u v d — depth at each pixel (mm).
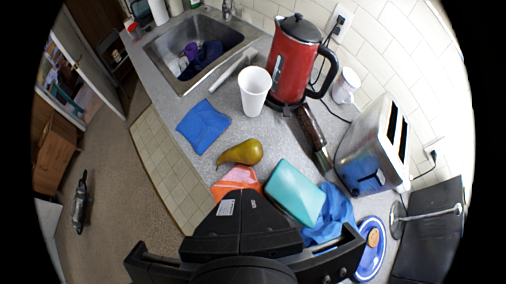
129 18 529
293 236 65
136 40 569
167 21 645
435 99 181
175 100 436
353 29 322
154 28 621
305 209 292
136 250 56
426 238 180
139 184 1148
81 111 1337
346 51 393
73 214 648
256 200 119
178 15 669
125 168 1180
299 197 300
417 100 248
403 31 188
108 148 1227
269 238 66
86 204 853
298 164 390
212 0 666
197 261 58
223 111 431
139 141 1302
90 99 1471
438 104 175
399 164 203
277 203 304
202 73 479
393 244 301
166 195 1151
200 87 459
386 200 361
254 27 610
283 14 479
